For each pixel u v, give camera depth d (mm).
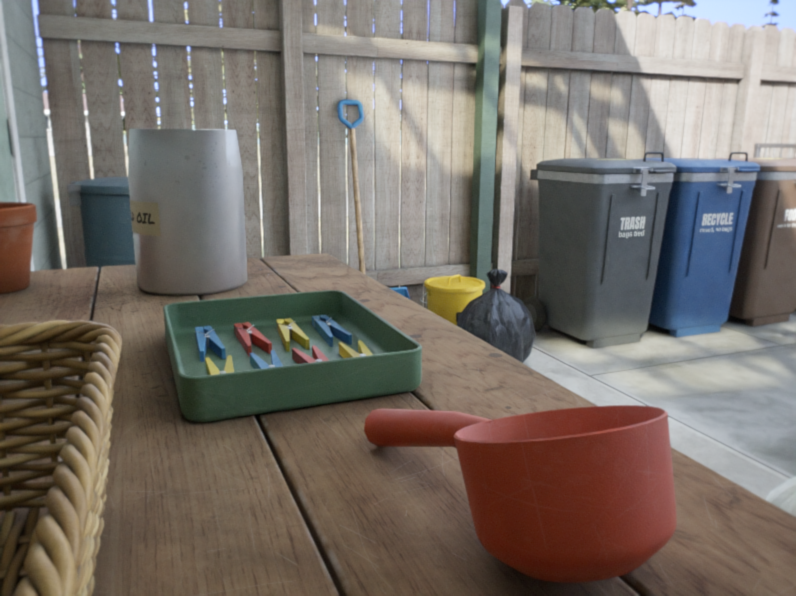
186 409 439
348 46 3176
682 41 3978
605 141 3925
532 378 533
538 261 3876
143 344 613
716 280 3576
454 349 605
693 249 3442
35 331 319
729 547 312
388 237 3519
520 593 279
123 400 482
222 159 791
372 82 3300
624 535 247
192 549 307
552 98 3721
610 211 3177
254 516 335
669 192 3324
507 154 3583
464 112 3531
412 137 3446
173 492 357
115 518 332
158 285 800
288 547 309
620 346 3427
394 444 392
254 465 387
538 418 337
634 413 310
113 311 729
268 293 820
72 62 2785
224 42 2959
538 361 3184
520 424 336
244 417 454
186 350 581
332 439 421
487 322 2933
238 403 446
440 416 354
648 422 256
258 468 384
